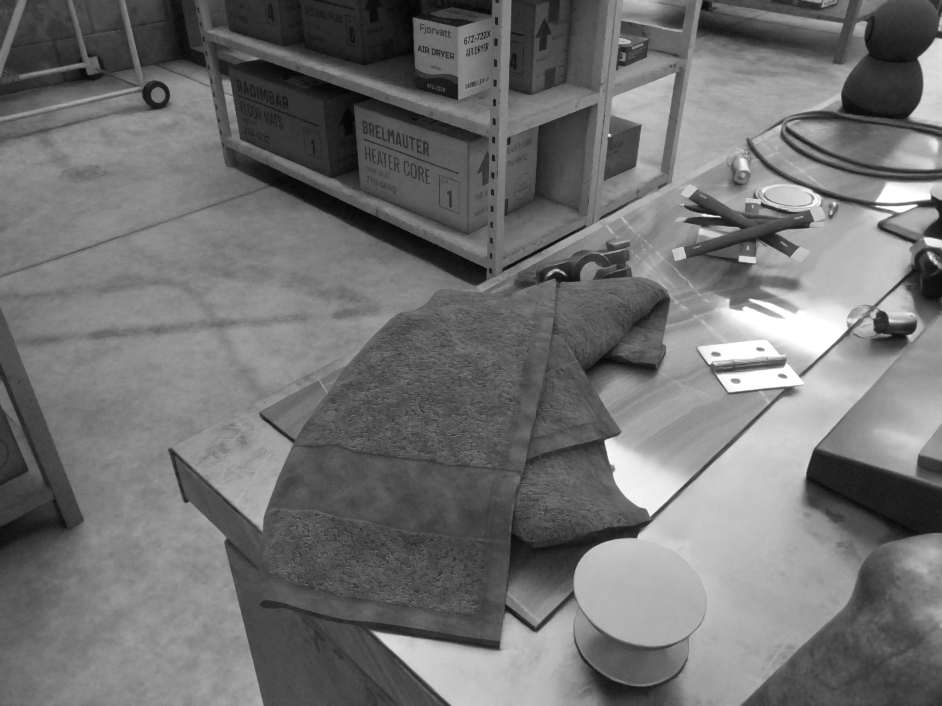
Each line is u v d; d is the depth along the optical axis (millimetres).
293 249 2668
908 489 401
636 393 497
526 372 441
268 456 453
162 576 1563
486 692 336
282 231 2775
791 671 292
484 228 2537
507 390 432
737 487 435
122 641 1446
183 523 1674
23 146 3395
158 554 1607
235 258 2614
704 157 3350
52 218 2842
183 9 4278
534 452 410
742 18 5339
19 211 2885
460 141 2346
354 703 415
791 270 626
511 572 383
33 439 1522
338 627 385
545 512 378
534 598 371
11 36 3285
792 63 4479
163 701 1352
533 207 2666
